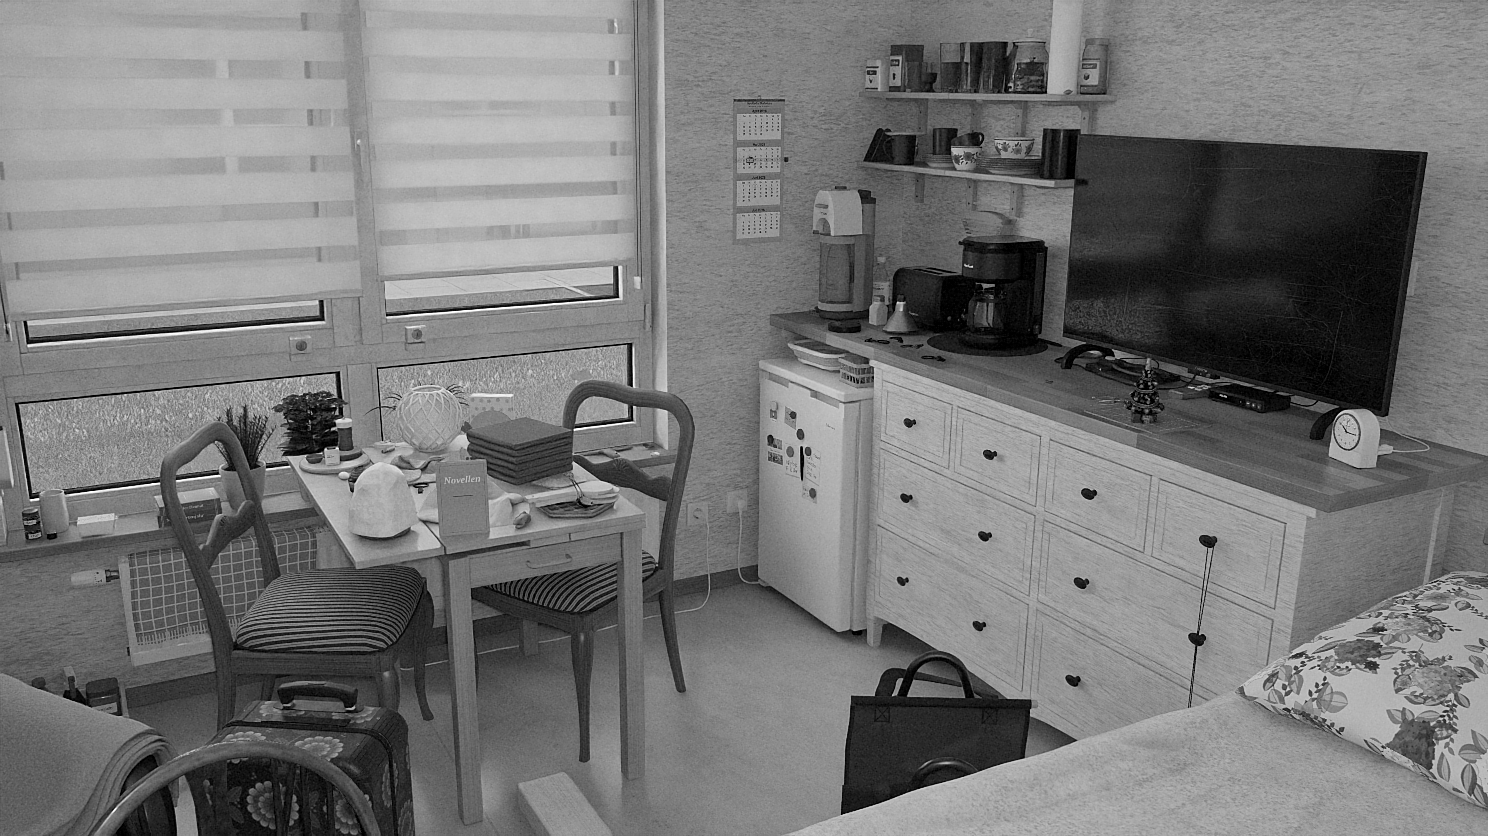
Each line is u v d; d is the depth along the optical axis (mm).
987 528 3430
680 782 3251
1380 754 2033
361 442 3886
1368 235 2752
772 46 4105
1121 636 3022
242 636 3022
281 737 2344
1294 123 3051
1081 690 3173
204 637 3587
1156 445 2838
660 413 4297
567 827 1544
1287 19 3033
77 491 3554
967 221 4122
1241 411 3084
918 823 1853
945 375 3499
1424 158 2627
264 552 3361
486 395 3679
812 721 3567
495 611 4113
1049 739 3478
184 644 3558
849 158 4350
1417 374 2849
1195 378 3419
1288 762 2057
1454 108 2700
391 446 3584
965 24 4083
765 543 4415
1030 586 3300
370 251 3740
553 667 3886
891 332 4040
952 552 3585
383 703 3016
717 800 3170
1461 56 2673
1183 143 3171
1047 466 3185
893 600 3887
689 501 4371
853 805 2415
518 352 4069
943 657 2768
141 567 3448
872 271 4273
